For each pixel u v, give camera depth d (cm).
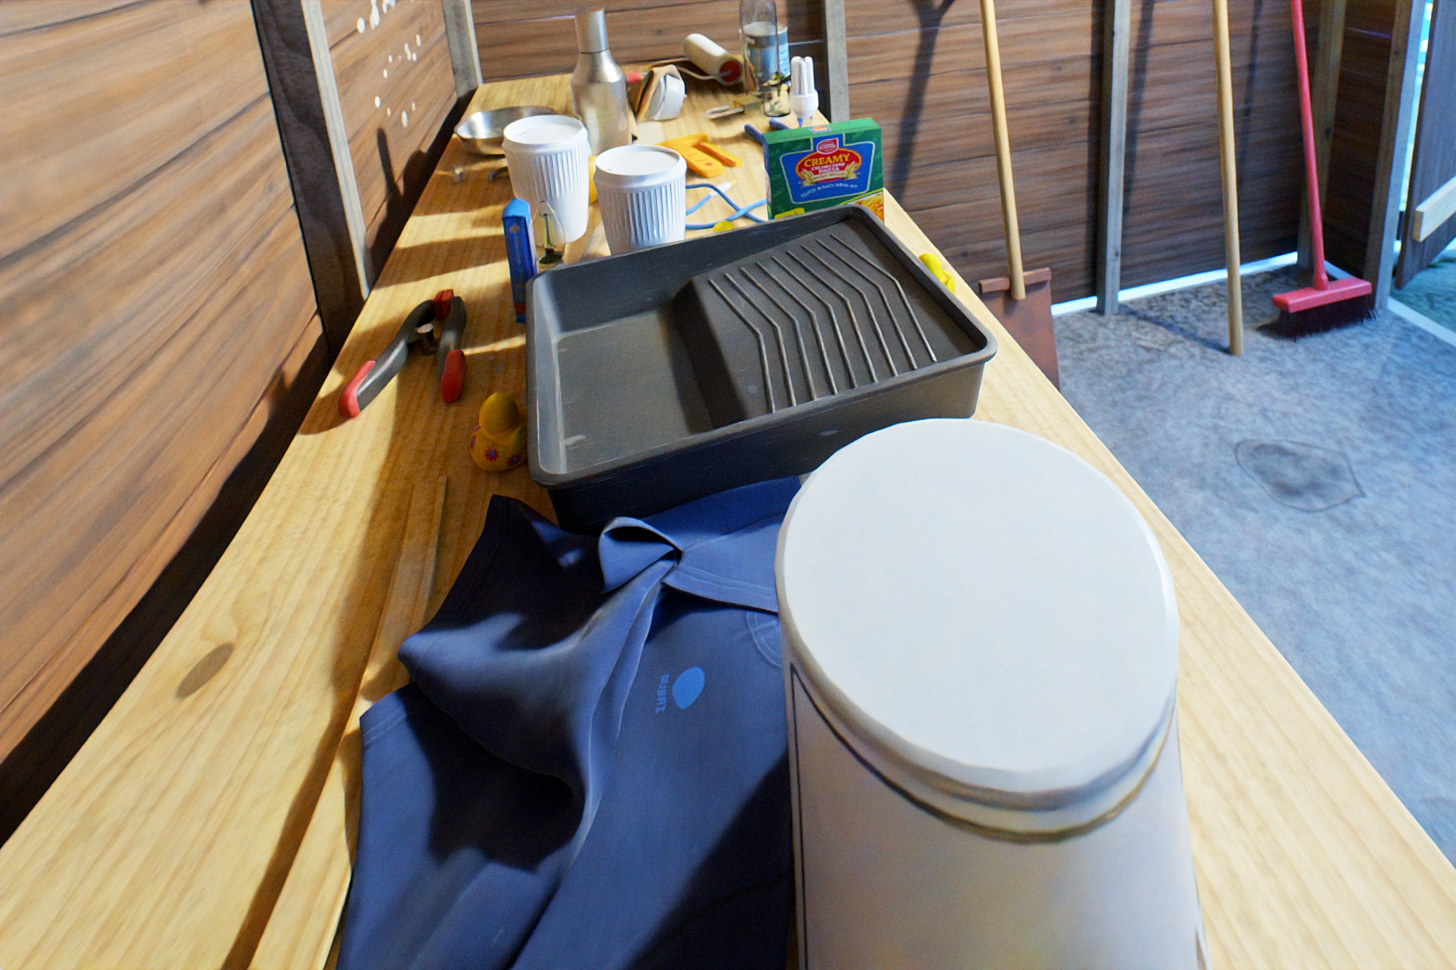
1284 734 40.6
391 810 39.5
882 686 27.1
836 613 29.8
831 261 76.1
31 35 48.9
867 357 62.2
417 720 42.2
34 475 48.1
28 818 44.7
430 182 112.9
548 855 36.3
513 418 59.2
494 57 166.0
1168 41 209.2
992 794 24.7
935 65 193.1
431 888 37.3
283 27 75.9
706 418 62.5
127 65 55.6
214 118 65.8
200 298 61.1
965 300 76.9
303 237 80.5
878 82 190.4
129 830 42.8
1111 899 25.8
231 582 51.9
